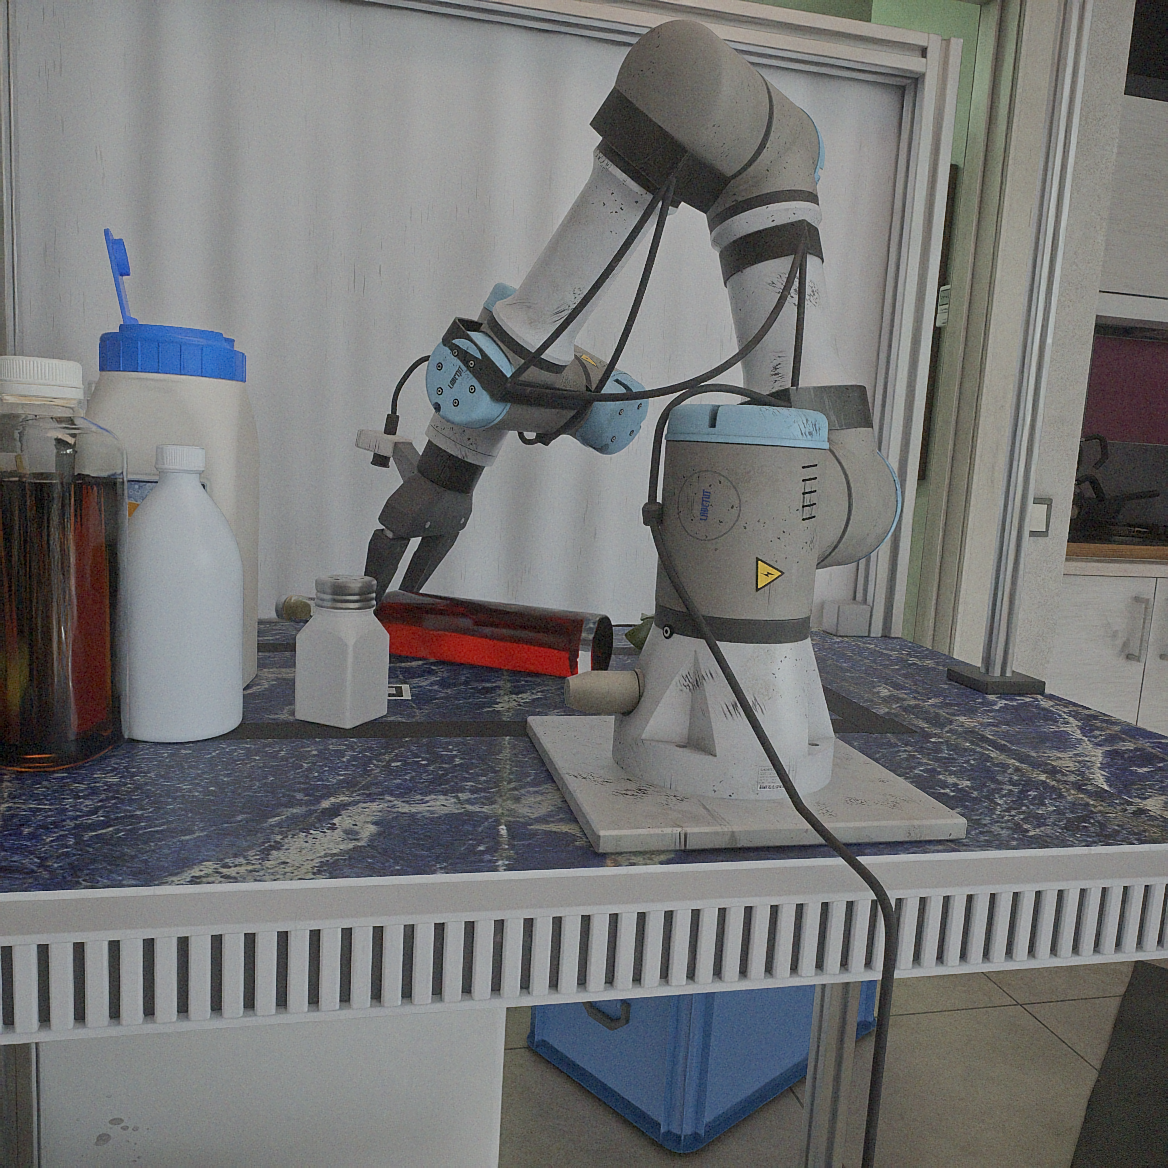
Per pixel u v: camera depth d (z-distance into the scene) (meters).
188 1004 0.386
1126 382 2.865
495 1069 1.182
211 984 0.388
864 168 1.070
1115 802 0.580
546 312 0.626
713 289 1.047
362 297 0.967
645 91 0.555
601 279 0.582
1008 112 1.905
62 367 0.509
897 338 1.049
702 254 1.040
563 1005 1.712
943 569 2.071
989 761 0.648
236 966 0.386
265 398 0.963
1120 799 0.586
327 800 0.510
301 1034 1.119
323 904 0.404
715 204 0.642
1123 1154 1.581
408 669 0.812
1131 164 2.406
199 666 0.584
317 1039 1.125
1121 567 2.227
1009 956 0.474
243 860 0.434
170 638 0.574
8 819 0.463
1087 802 0.577
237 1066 1.108
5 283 0.851
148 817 0.475
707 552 0.520
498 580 1.041
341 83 0.938
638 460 1.057
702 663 0.523
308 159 0.940
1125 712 2.313
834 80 1.044
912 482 1.074
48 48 0.879
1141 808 0.572
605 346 1.027
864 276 1.087
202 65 0.912
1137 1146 1.602
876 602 1.086
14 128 0.859
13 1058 0.949
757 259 0.628
